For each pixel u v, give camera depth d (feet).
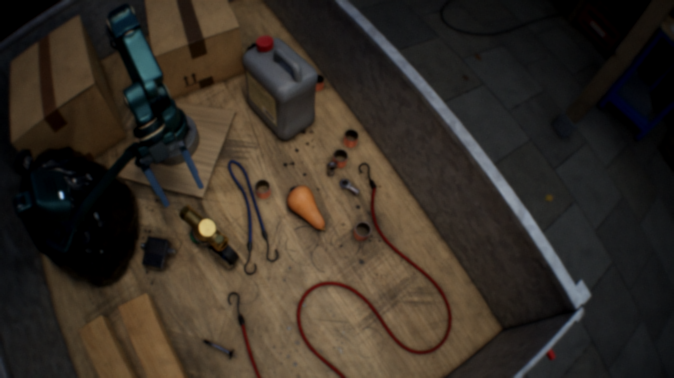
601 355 4.340
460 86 6.165
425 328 2.830
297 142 3.431
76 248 2.148
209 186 3.162
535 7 7.855
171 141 2.234
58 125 2.520
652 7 3.179
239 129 3.434
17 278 2.077
